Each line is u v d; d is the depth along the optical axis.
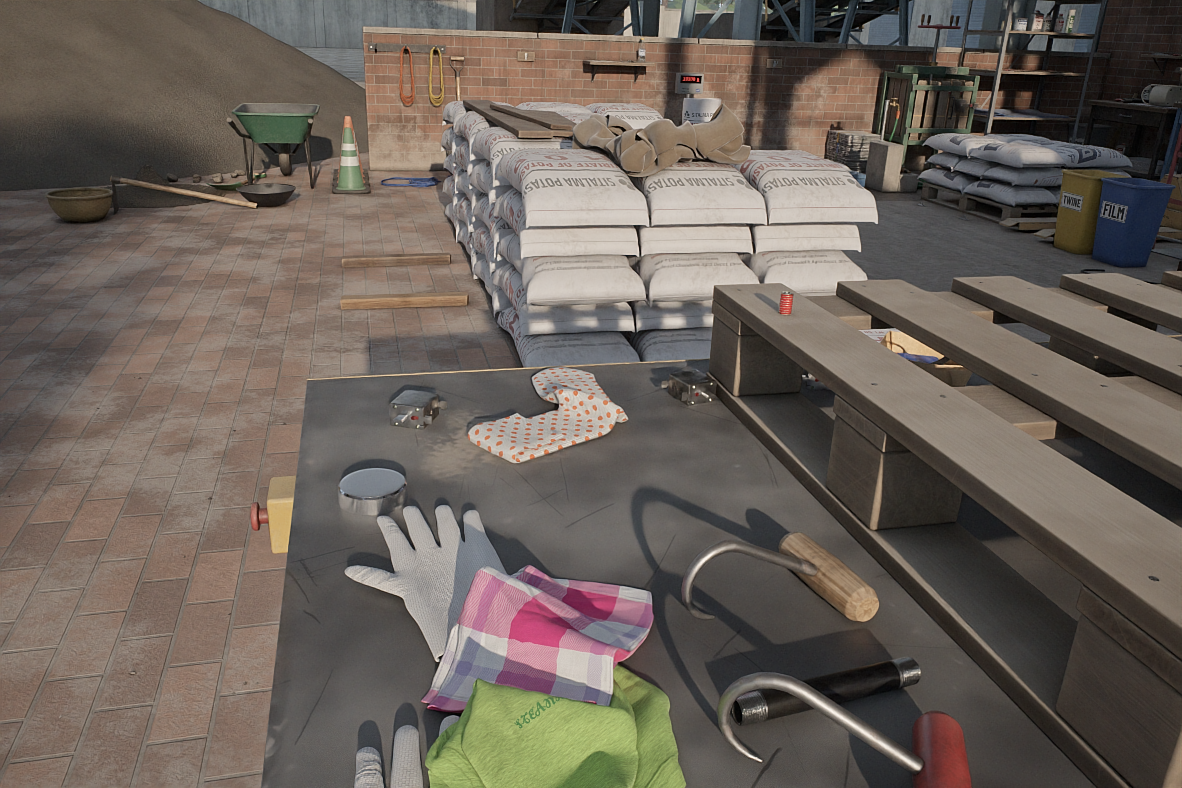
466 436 1.109
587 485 1.003
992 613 0.771
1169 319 1.195
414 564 0.828
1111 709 0.606
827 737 0.656
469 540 0.865
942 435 0.799
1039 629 0.752
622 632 0.732
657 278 3.590
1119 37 9.802
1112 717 0.605
